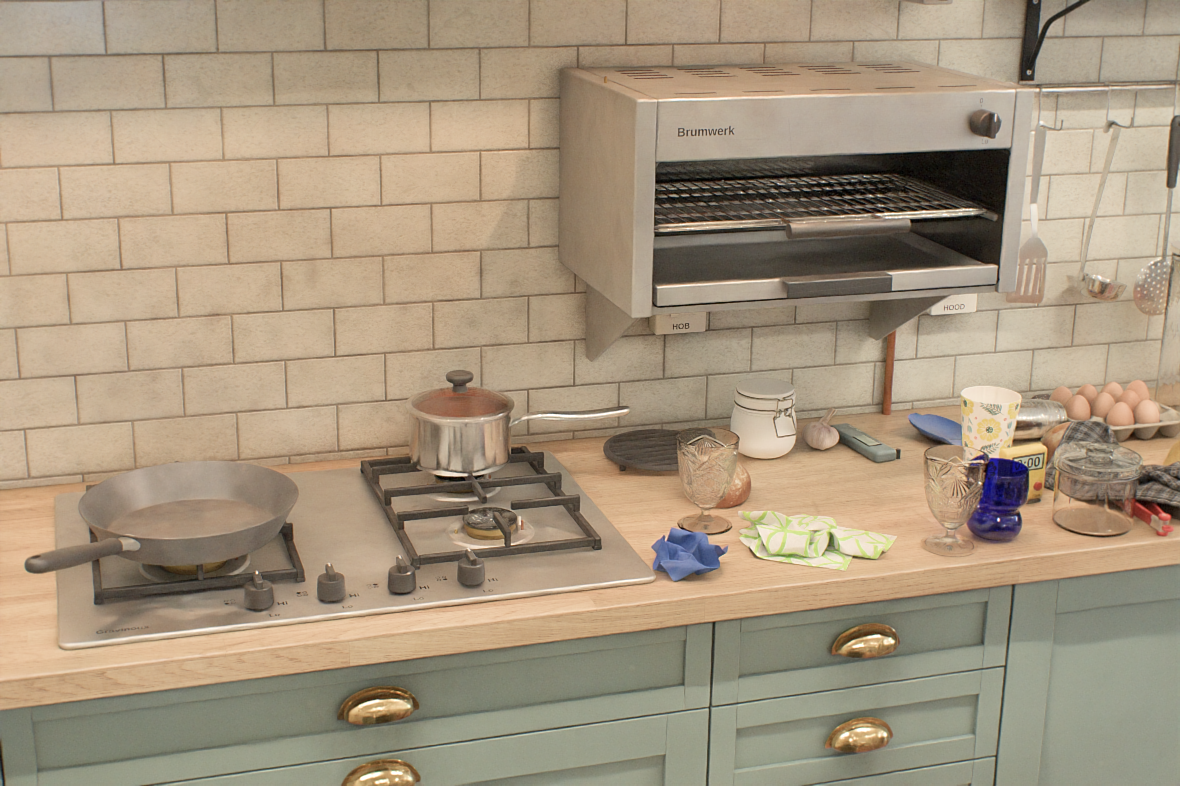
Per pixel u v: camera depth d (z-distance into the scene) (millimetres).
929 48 2732
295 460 2613
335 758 2130
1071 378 3001
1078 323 2972
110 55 2360
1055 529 2400
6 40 2314
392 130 2509
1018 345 2948
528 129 2571
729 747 2297
